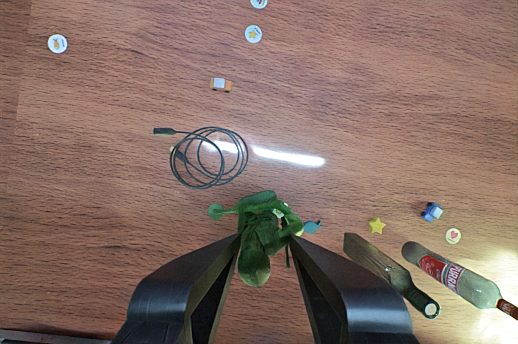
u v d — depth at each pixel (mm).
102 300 322
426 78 337
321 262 82
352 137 334
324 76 328
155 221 323
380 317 55
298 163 330
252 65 321
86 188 313
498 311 361
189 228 326
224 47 318
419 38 335
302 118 328
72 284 319
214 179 317
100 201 315
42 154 308
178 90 316
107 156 313
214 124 321
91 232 318
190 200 323
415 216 344
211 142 314
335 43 327
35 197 311
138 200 318
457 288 250
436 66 338
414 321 353
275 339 340
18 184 308
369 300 58
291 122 327
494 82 344
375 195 339
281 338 340
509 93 346
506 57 344
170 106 316
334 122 331
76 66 307
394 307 56
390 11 330
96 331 323
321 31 325
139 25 310
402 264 348
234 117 322
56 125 308
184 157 306
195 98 318
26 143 306
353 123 333
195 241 327
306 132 329
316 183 333
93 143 312
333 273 72
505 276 360
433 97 339
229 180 319
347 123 333
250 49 320
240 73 320
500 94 346
